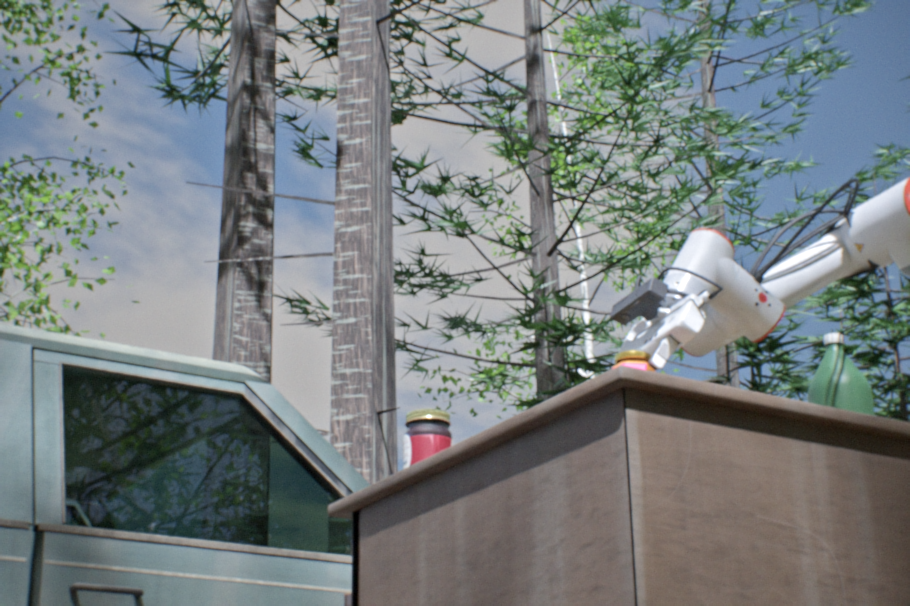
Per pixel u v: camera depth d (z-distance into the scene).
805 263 2.532
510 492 1.945
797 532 1.837
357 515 2.322
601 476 1.775
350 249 8.666
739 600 1.751
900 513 1.946
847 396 2.464
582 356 16.488
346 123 8.991
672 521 1.737
